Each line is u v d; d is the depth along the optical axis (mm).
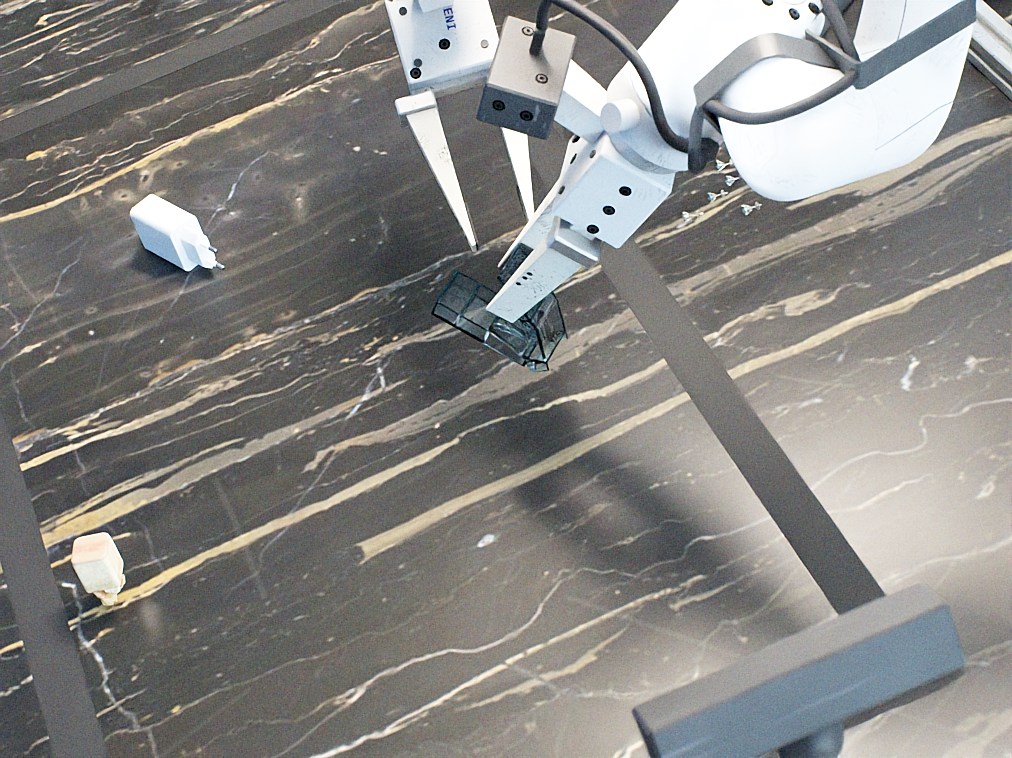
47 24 1995
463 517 1433
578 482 1433
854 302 1498
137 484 1527
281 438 1528
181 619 1424
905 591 807
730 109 1162
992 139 1589
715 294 1536
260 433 1536
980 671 1256
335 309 1616
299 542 1450
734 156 1184
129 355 1631
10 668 1427
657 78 1226
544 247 1340
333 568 1426
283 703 1353
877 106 1172
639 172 1275
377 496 1465
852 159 1166
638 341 1518
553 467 1448
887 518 1353
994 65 1617
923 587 805
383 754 1307
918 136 1204
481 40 1456
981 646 1269
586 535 1398
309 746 1324
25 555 1500
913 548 1331
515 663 1335
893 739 1236
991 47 1618
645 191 1284
